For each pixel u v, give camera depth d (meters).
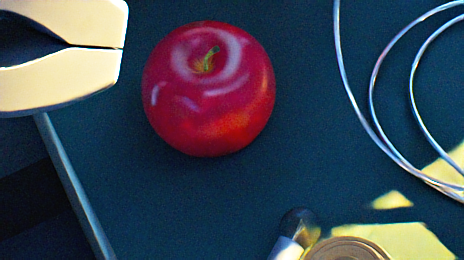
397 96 0.767
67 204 1.452
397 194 0.721
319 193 0.729
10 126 1.317
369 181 0.730
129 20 0.836
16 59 0.452
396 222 0.710
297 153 0.749
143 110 0.786
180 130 0.710
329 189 0.730
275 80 0.736
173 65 0.714
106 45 0.466
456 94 0.762
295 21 0.816
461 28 0.794
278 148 0.753
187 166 0.754
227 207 0.731
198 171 0.750
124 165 0.760
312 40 0.804
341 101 0.770
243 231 0.719
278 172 0.742
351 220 0.714
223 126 0.706
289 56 0.798
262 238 0.715
